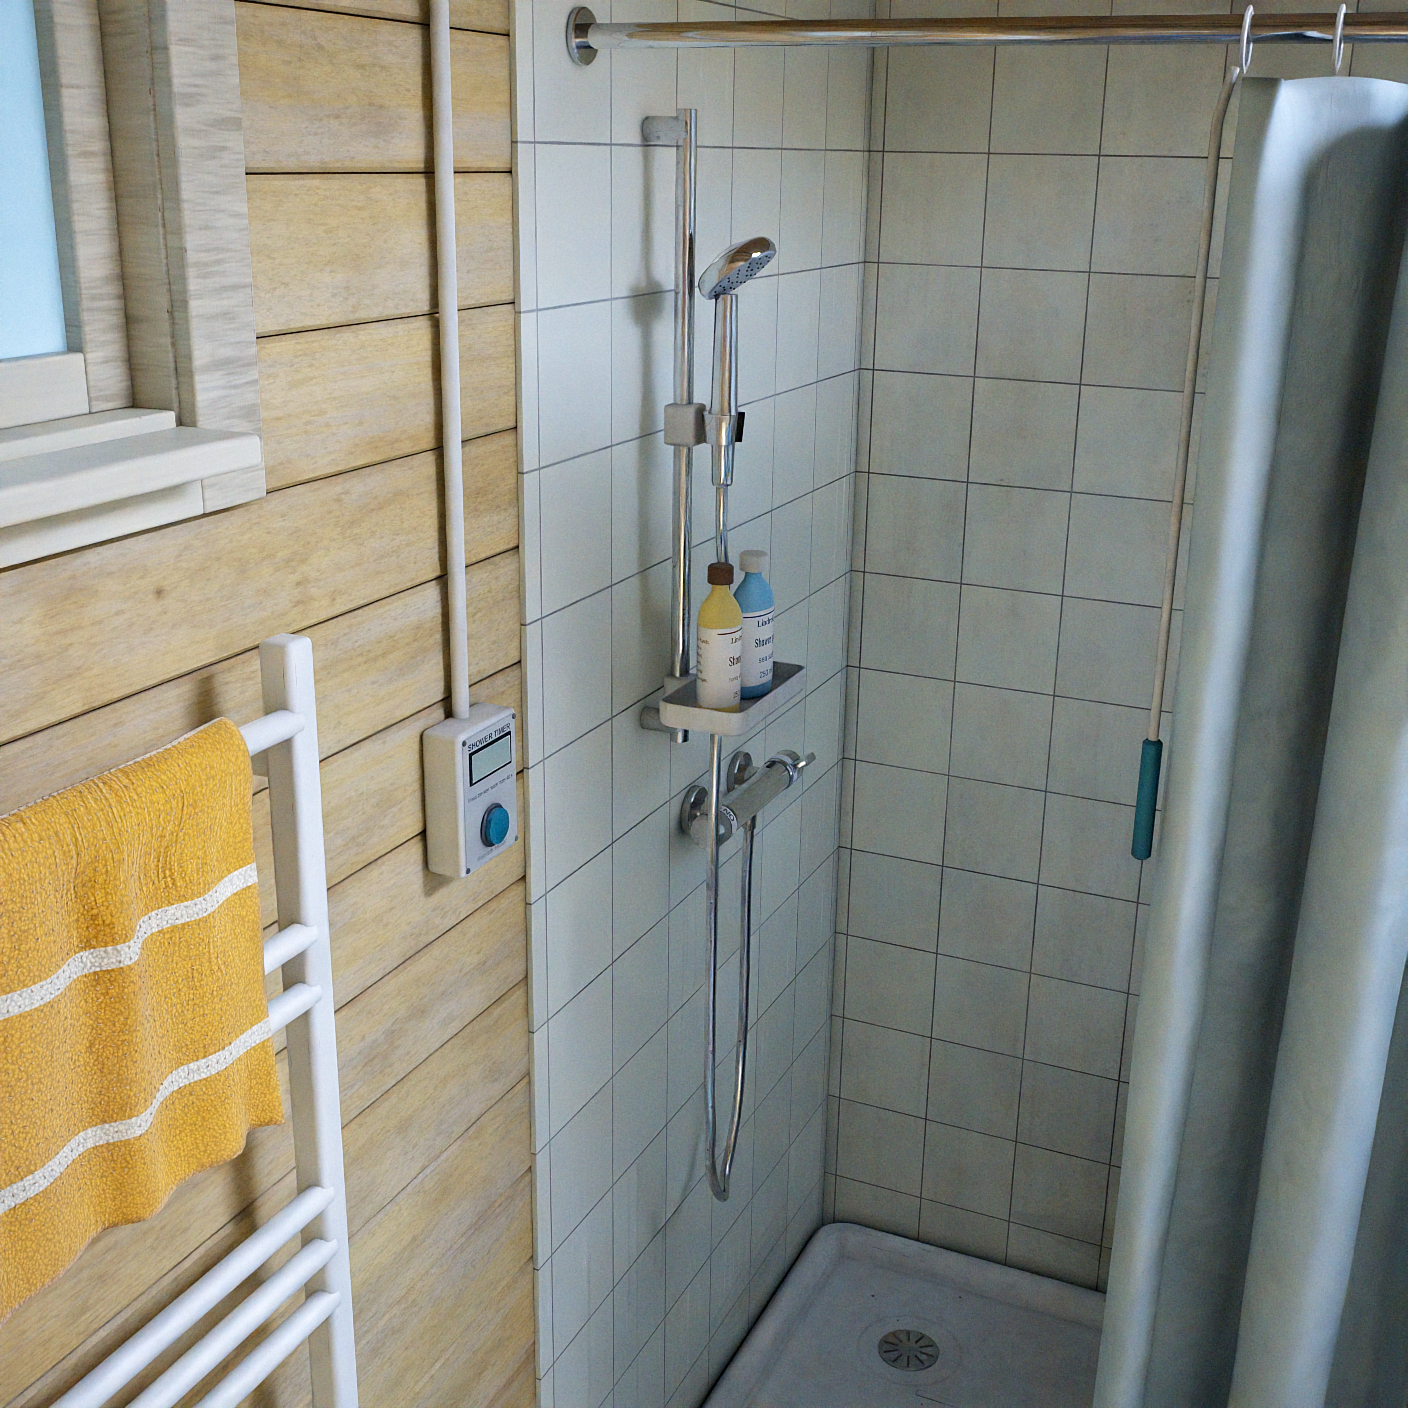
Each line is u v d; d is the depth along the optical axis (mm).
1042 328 2293
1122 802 2435
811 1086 2700
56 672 1092
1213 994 1610
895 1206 2796
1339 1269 1495
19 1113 990
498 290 1515
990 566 2418
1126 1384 1640
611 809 1871
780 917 2444
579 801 1795
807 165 2125
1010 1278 2694
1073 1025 2567
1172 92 2141
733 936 2279
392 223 1355
